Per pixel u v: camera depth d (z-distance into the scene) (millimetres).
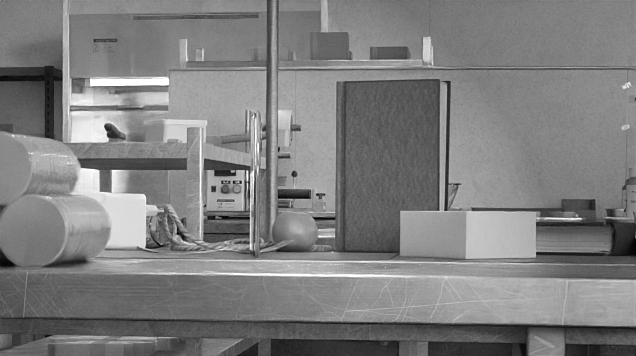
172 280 1639
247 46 8290
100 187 4756
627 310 1565
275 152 3607
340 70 6252
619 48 8656
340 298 1612
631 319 1565
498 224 2034
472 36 8782
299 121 6293
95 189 9151
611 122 6095
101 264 1840
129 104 9082
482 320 1590
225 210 5876
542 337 1758
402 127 2291
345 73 6250
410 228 2089
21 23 9197
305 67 6268
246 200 5900
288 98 6294
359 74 6241
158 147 3508
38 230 1745
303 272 1646
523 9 8725
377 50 6359
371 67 6225
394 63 6279
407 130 2288
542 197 6159
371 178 2317
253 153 2003
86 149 3535
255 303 1626
